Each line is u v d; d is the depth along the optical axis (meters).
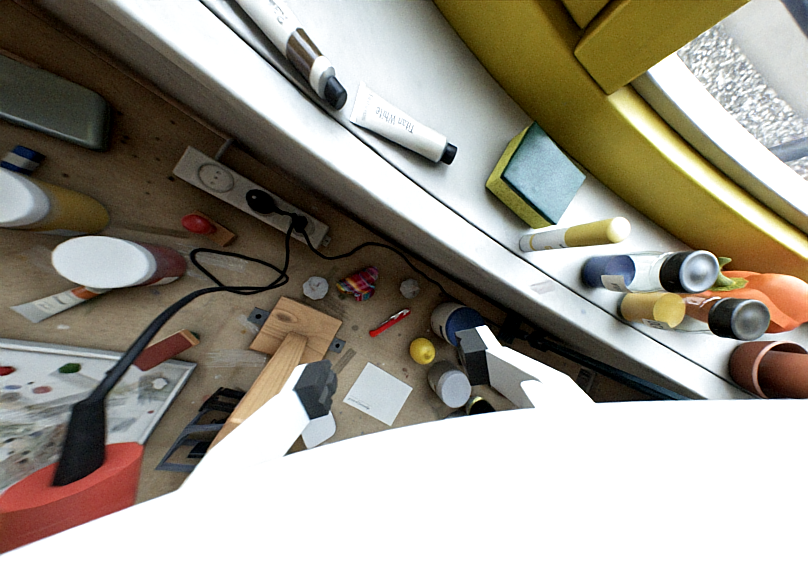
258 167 0.475
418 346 0.542
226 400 0.490
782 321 0.351
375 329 0.568
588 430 0.052
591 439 0.051
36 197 0.350
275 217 0.456
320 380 0.101
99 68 0.421
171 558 0.053
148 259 0.375
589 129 0.300
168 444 0.474
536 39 0.253
